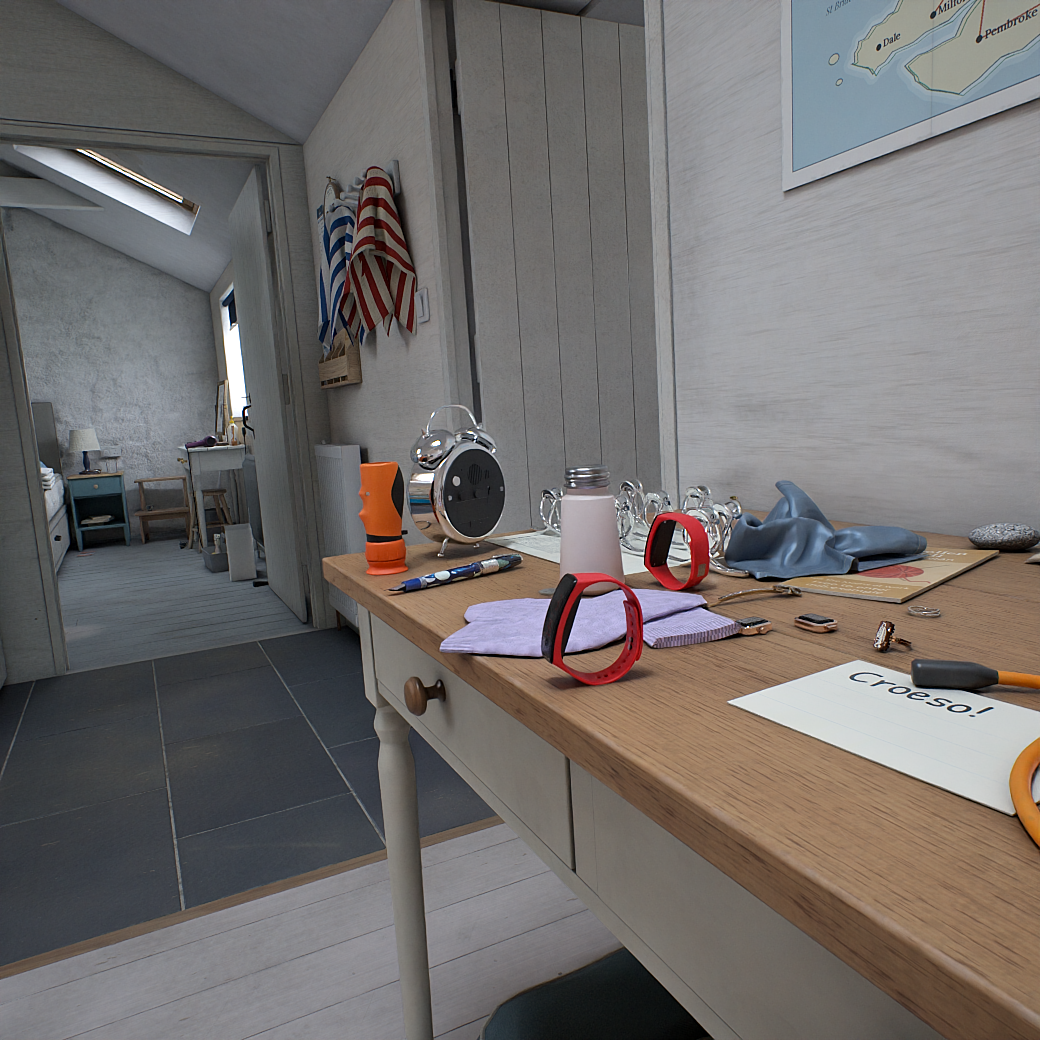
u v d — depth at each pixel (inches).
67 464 258.25
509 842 67.26
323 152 119.13
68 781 84.82
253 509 200.87
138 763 88.13
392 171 90.95
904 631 21.26
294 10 95.16
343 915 58.97
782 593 25.62
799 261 40.42
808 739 15.12
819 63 37.78
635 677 19.03
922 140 33.63
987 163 31.51
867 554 28.92
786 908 11.51
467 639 22.02
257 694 107.78
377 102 94.89
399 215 92.72
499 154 83.53
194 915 60.22
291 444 170.02
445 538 35.38
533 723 18.57
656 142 49.44
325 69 105.35
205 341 272.10
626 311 91.95
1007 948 9.35
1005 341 31.65
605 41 87.49
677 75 47.03
